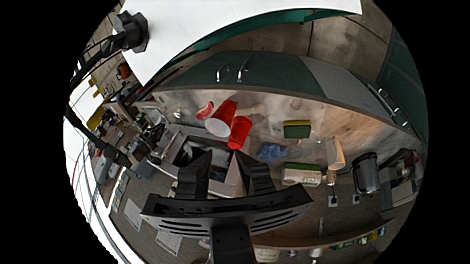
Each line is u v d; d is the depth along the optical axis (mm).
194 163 114
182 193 74
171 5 140
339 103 272
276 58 643
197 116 445
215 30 227
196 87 354
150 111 806
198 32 232
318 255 253
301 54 821
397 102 351
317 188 628
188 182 85
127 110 847
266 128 421
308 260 306
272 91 306
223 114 298
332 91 372
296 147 472
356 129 293
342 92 374
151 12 139
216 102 373
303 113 322
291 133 362
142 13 126
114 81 1529
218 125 348
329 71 557
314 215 512
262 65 530
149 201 58
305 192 83
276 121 380
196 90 346
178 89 365
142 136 324
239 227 60
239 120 387
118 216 377
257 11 169
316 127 350
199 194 89
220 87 336
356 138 324
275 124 392
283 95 293
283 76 429
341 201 525
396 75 287
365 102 337
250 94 318
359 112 246
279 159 597
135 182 651
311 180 500
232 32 648
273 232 482
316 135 376
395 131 199
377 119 224
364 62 572
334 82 439
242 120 387
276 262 340
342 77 514
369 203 426
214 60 673
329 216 481
